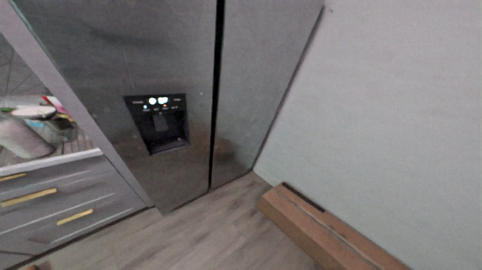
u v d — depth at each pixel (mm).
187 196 1100
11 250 659
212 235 1054
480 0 430
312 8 588
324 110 872
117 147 501
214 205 1260
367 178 852
